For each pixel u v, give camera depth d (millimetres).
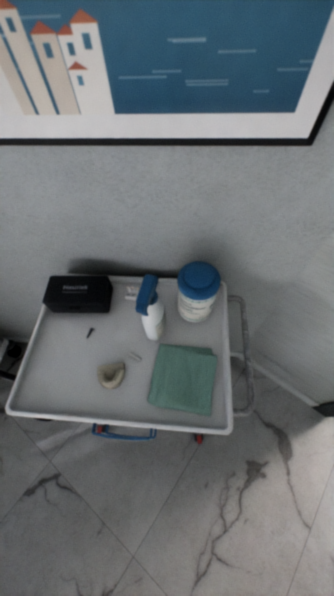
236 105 353
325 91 331
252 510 1138
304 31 284
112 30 296
